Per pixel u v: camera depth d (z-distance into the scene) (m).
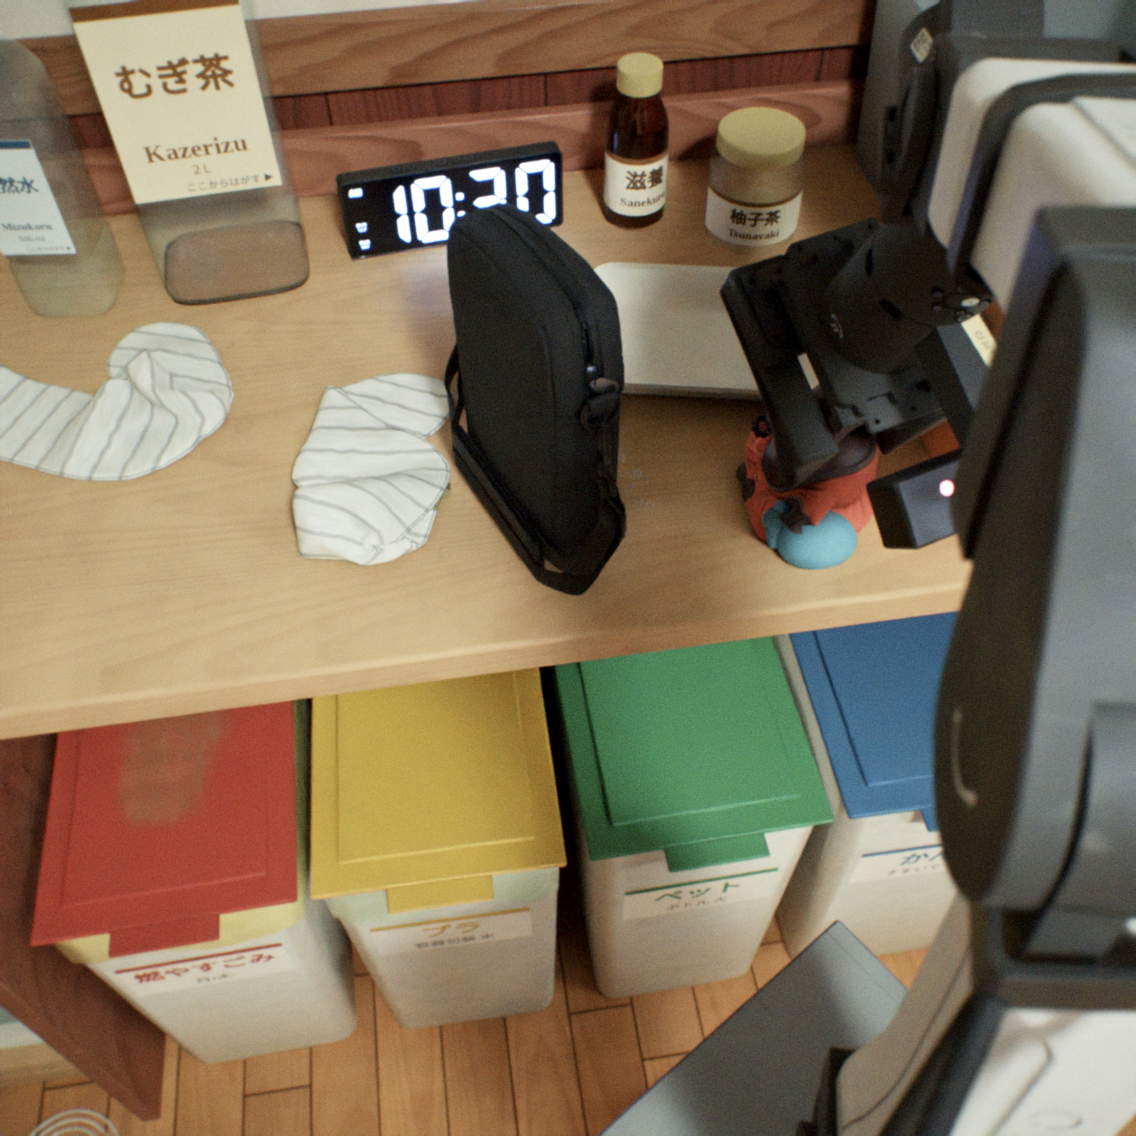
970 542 0.240
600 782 1.016
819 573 0.629
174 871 0.962
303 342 0.762
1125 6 0.828
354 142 0.842
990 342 0.479
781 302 0.550
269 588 0.628
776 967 1.346
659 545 0.644
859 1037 0.551
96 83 0.653
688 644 0.625
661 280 0.772
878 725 1.044
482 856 0.972
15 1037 1.221
